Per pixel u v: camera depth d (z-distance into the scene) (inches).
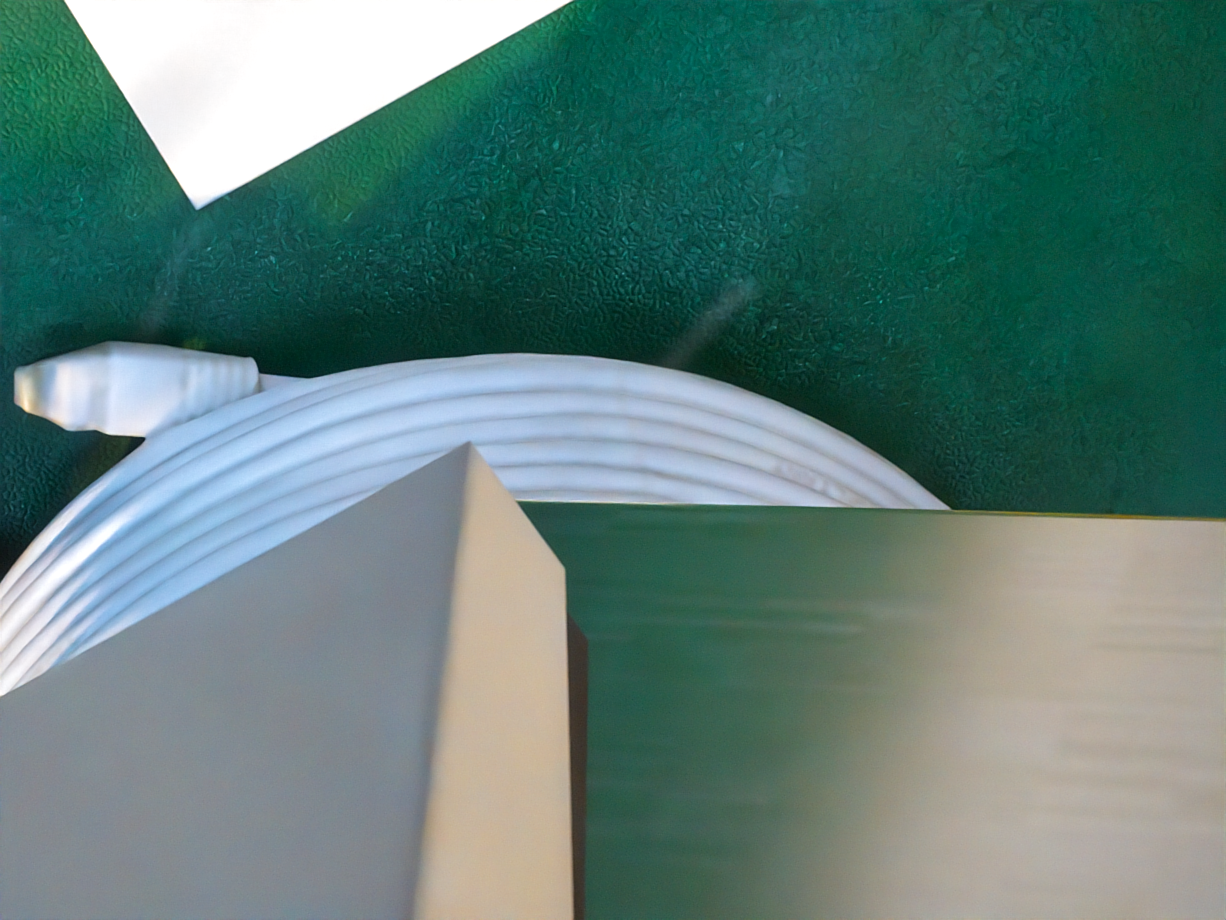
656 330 16.63
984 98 16.20
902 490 16.02
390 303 16.48
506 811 2.20
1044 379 16.89
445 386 15.48
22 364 16.51
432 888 2.00
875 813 2.97
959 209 16.45
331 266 16.37
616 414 15.41
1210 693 3.11
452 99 16.03
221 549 14.84
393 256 16.37
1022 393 16.92
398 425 15.31
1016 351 16.81
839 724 3.15
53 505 16.86
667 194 16.31
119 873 2.27
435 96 16.01
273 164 16.08
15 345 16.46
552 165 16.21
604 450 15.04
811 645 3.33
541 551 2.60
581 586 3.55
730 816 3.00
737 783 3.06
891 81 16.13
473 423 15.19
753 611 3.43
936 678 3.21
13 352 16.47
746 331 16.67
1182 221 16.55
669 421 15.46
